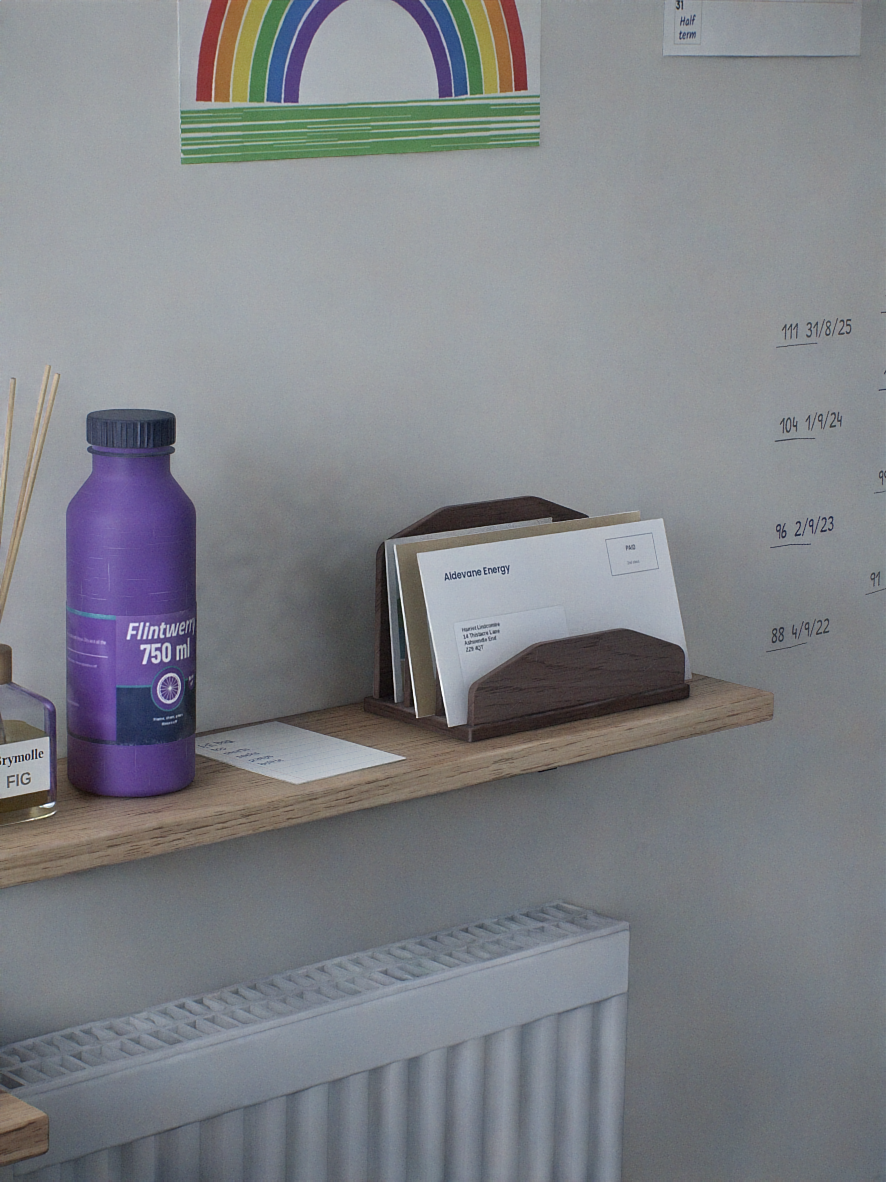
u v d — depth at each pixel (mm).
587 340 1926
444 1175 1828
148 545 1565
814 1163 2252
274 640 1781
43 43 1594
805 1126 2236
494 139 1836
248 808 1593
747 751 2112
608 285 1931
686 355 1996
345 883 1857
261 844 1802
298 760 1682
